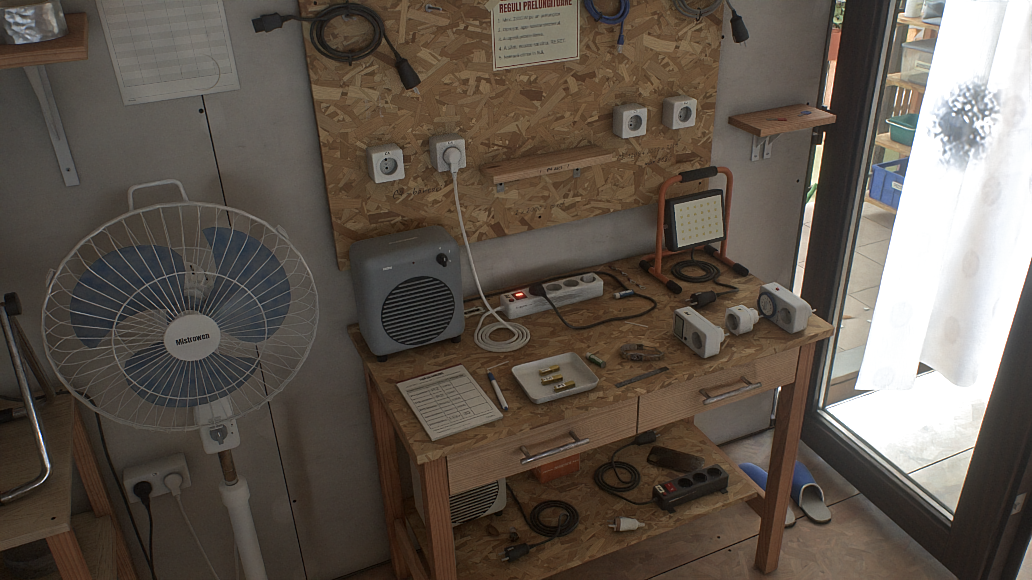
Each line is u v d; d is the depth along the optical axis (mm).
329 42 1618
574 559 1992
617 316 1929
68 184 1548
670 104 1980
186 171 1632
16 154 1496
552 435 1677
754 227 2348
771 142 2215
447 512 1646
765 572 2235
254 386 1900
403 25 1664
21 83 1451
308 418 1999
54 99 1483
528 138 1894
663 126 2037
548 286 1992
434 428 1571
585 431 1712
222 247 1362
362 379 2015
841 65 2187
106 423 1789
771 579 2221
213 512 2001
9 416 1592
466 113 1803
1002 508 2011
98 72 1494
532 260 2075
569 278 2014
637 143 2026
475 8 1710
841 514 2424
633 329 1877
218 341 1344
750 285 2043
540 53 1814
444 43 1715
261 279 1405
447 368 1748
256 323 1427
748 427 2731
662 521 2093
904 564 2253
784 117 2113
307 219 1780
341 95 1672
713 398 1774
